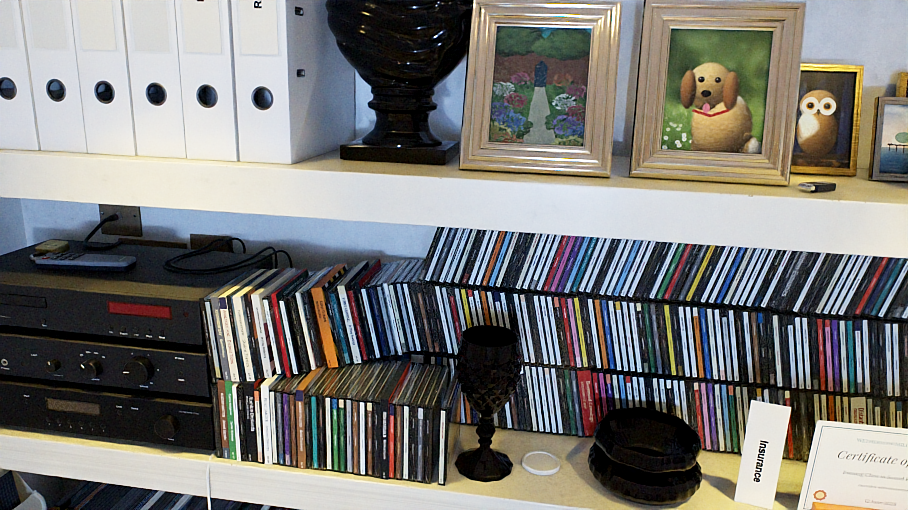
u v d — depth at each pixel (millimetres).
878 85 1036
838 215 779
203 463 1016
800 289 994
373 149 951
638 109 878
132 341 1023
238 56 878
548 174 894
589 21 875
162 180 903
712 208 799
